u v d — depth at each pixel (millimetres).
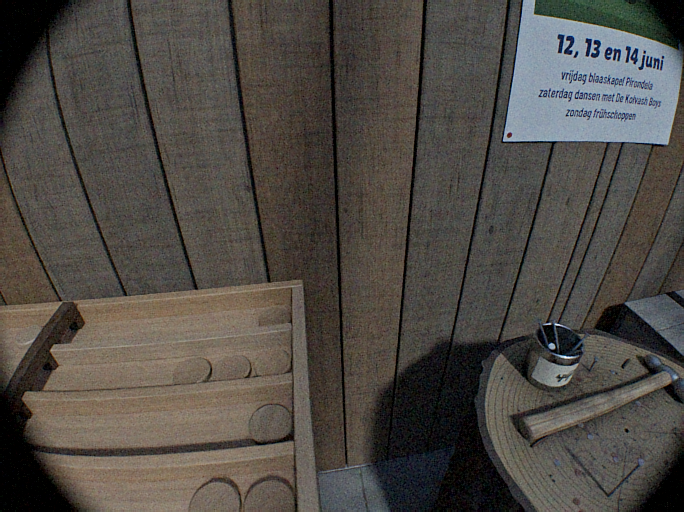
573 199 655
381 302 700
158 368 456
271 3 410
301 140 508
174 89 441
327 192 557
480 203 624
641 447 384
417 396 892
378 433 953
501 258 699
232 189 527
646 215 719
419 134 537
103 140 453
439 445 1060
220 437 372
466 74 500
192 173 503
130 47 402
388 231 617
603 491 343
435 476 1001
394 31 454
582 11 470
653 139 611
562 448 399
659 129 602
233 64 442
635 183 664
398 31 454
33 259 517
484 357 860
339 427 902
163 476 316
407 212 604
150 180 496
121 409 383
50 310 506
